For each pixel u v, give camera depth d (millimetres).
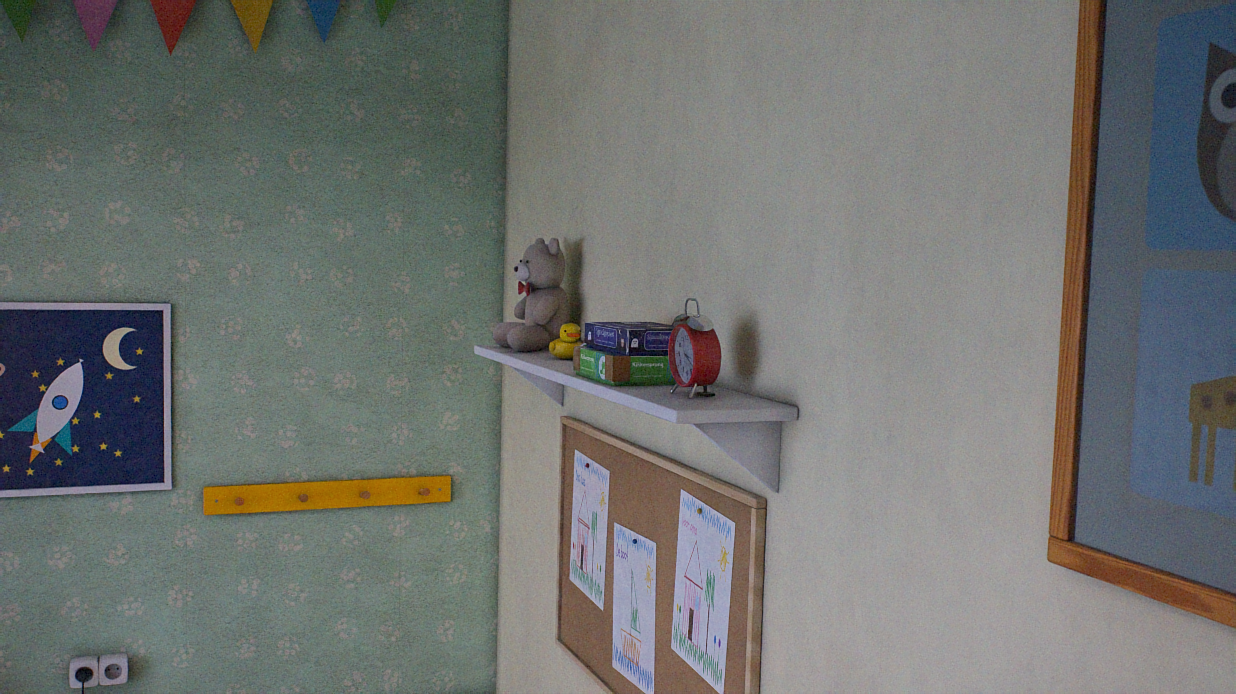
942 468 1453
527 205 2990
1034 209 1301
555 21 2781
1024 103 1314
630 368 1970
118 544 2889
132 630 2919
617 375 1962
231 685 3018
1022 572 1322
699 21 2070
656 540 2228
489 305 3180
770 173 1842
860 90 1612
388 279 3074
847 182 1643
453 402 3167
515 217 3086
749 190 1906
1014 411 1333
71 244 2793
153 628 2936
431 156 3087
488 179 3148
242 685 3028
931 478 1473
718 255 2009
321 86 2970
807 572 1748
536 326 2565
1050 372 1280
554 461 2810
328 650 3102
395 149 3051
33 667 2843
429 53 3062
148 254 2856
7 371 2759
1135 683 1173
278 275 2972
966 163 1407
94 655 2891
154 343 2872
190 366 2914
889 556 1557
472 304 3162
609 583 2453
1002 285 1350
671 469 2144
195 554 2958
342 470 3074
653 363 1985
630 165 2364
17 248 2752
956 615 1430
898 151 1532
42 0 2726
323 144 2984
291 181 2964
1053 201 1274
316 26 2953
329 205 3003
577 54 2644
